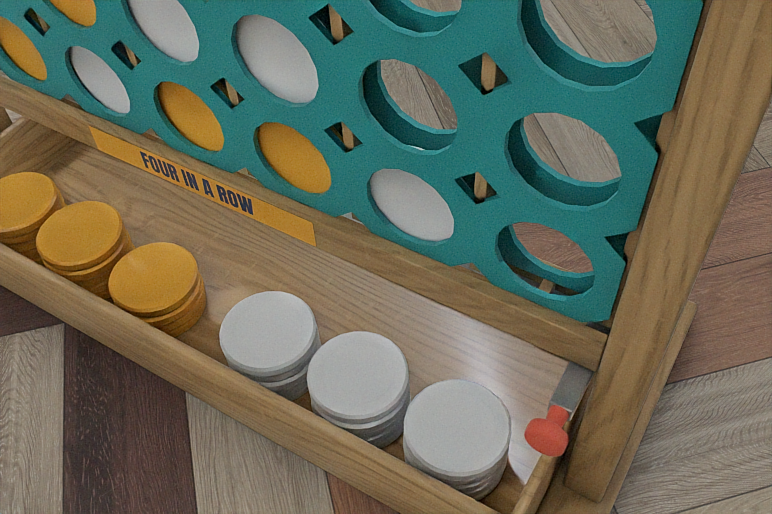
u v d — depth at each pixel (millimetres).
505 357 946
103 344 1052
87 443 959
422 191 677
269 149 757
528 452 866
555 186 613
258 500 904
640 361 632
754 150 1232
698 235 509
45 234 998
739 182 1190
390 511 889
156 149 830
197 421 973
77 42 786
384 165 662
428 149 662
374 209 716
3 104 948
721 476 897
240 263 1057
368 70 634
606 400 696
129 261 985
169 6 685
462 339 965
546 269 690
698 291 1064
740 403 955
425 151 629
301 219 764
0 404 999
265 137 746
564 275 683
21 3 791
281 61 657
